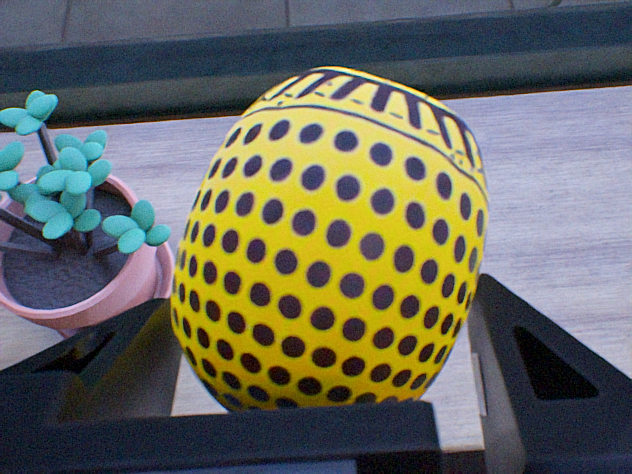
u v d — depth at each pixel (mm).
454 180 107
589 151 538
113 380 100
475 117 558
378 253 97
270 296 99
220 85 539
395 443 73
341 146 101
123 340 110
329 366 101
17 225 389
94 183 349
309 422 76
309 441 74
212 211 108
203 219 110
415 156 103
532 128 551
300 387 103
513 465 103
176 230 513
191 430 77
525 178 527
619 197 516
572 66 553
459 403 442
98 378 96
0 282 397
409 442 73
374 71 537
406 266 99
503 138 546
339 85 111
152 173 539
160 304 127
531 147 541
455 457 997
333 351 100
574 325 466
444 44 537
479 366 125
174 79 529
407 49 535
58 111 558
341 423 75
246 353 104
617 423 97
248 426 76
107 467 74
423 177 103
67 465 75
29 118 359
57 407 82
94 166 350
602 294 477
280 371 102
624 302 473
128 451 76
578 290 479
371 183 99
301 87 113
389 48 537
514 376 106
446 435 432
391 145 103
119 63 537
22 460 76
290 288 98
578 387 107
